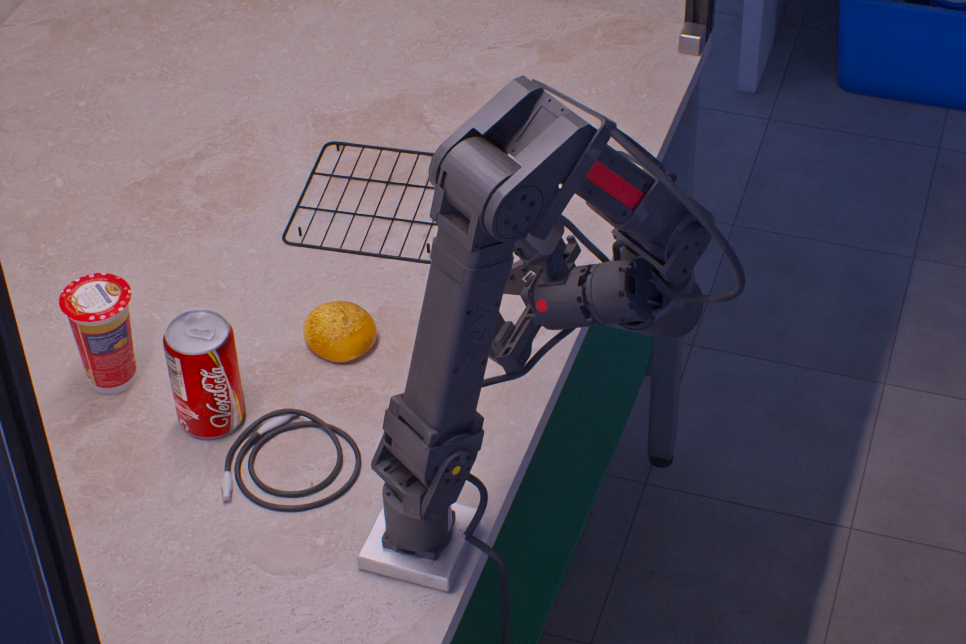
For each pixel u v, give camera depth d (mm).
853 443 2865
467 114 2233
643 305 1730
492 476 1819
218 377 1807
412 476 1706
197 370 1792
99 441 1863
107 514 1794
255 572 1740
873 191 3293
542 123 1545
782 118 3448
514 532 2452
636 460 2849
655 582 2680
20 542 883
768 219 3245
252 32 2364
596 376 2654
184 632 1692
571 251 1839
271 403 1896
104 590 1728
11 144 2210
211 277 2034
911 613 2631
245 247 2069
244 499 1804
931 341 3021
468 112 2236
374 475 1823
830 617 2629
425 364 1621
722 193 3298
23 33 2373
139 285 2028
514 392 1900
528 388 1904
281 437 1862
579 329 1964
